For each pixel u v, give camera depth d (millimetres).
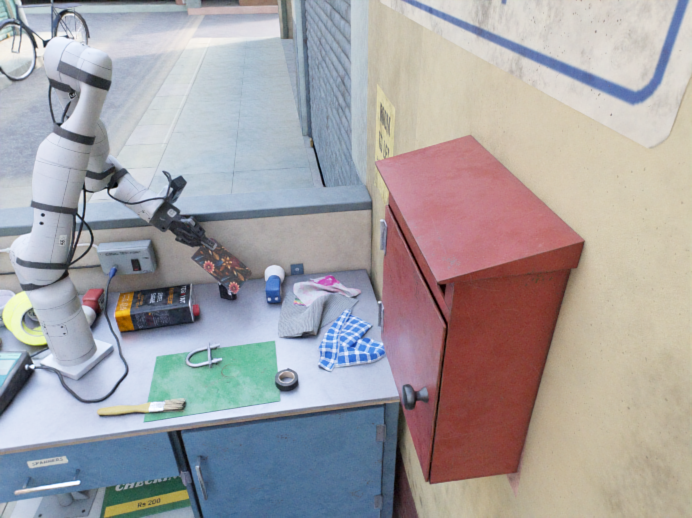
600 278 444
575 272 481
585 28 436
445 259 483
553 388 542
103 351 1290
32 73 7293
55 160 1035
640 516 424
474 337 515
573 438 513
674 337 367
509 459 637
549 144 507
